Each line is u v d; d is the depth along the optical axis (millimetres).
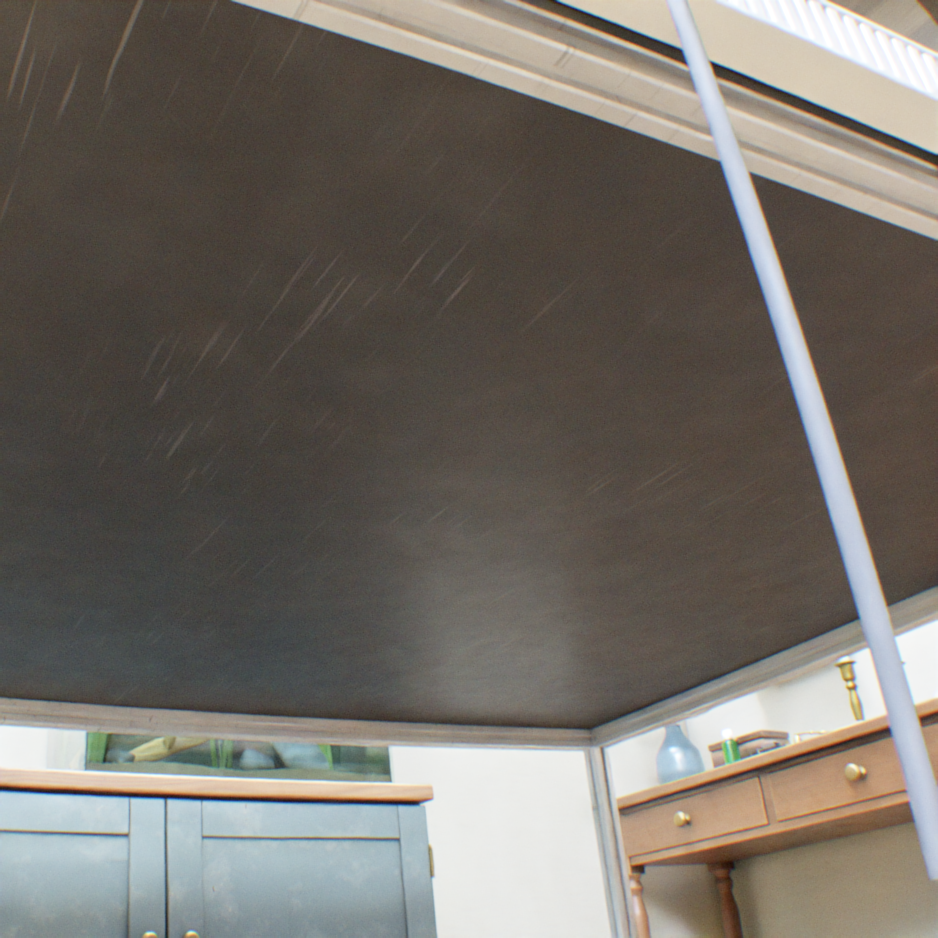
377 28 459
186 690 1469
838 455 281
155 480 901
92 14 483
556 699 1634
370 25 458
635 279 686
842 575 1219
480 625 1287
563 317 720
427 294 690
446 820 2451
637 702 1690
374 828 1889
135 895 1663
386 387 788
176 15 486
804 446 913
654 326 735
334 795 1872
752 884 2584
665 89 497
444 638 1324
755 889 2573
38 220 606
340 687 1495
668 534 1070
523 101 545
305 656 1357
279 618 1223
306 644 1313
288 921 1752
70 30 490
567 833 2570
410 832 1914
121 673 1384
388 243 642
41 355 727
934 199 576
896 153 571
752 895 2578
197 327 709
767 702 2653
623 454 906
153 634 1251
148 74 517
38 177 575
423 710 1639
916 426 892
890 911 2232
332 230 629
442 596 1188
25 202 592
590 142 574
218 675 1412
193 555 1047
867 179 559
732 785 2246
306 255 648
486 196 609
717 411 848
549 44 471
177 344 725
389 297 691
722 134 337
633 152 582
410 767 2477
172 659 1340
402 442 865
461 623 1276
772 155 547
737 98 531
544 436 869
